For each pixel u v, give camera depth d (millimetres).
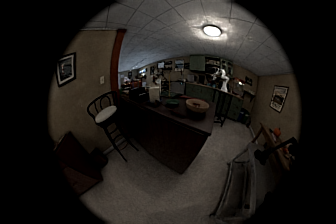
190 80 2123
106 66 344
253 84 906
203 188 397
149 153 931
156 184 486
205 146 1067
